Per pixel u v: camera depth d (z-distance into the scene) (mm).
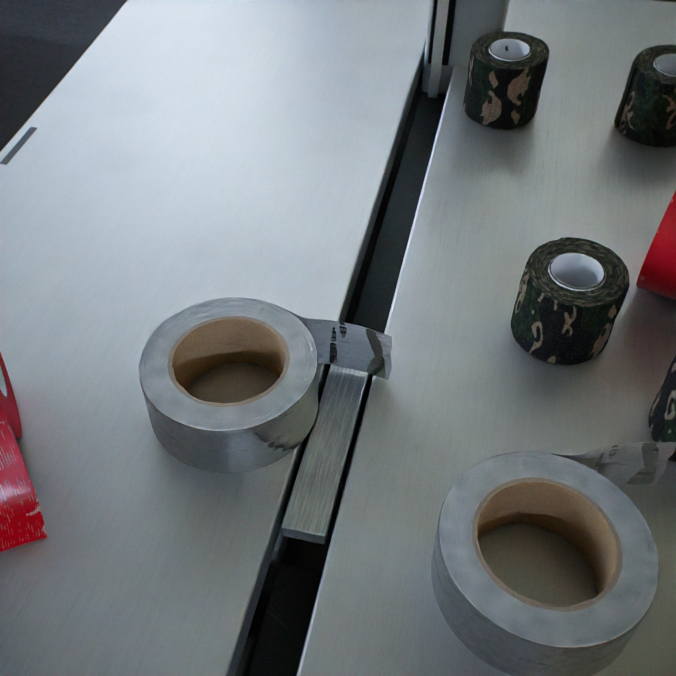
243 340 473
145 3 784
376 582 397
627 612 349
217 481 433
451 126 658
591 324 463
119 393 473
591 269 482
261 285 534
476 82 640
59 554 406
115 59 717
